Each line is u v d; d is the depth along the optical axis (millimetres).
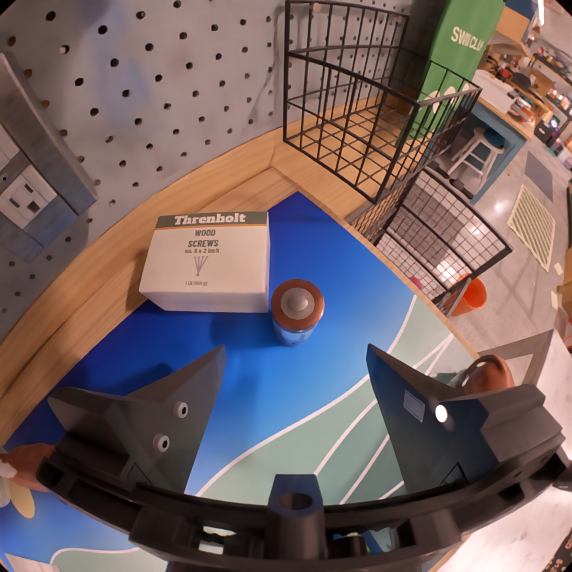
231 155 224
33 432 142
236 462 156
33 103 53
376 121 149
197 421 89
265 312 202
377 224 890
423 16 172
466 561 135
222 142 203
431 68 223
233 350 191
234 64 141
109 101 103
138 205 188
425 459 62
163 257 168
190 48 109
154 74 109
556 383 232
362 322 202
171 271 164
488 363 128
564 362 245
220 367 114
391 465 155
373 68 233
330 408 175
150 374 180
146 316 199
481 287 1023
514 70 1390
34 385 164
